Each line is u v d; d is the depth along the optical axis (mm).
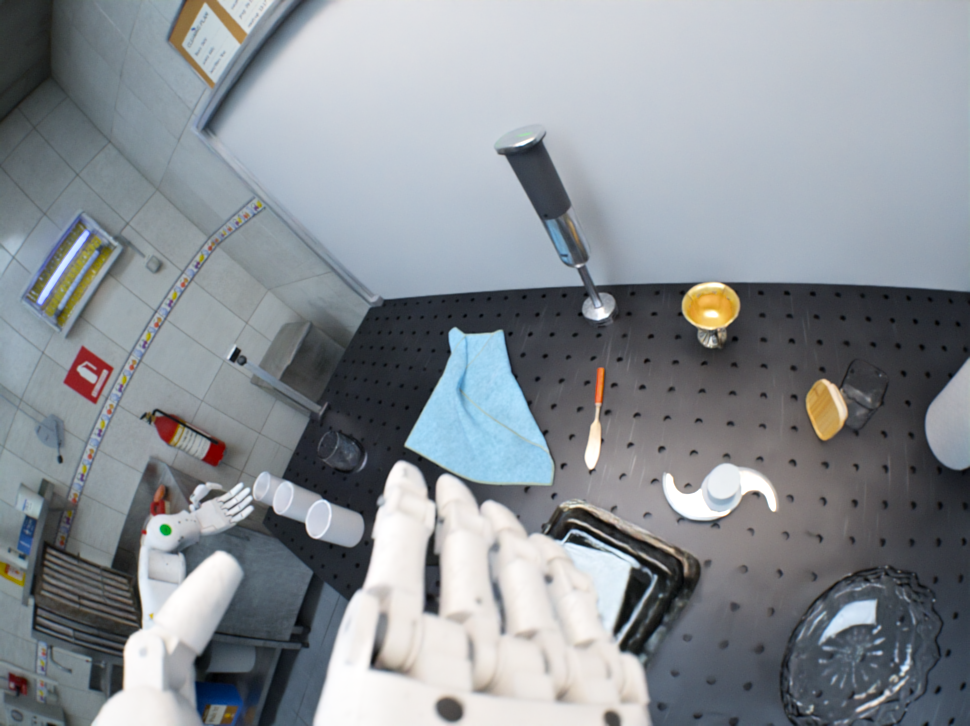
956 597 171
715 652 338
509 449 668
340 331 2173
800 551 354
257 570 1292
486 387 770
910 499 289
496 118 520
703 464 493
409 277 1022
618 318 714
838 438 397
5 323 737
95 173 1049
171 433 1395
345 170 719
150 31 569
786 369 494
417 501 105
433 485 704
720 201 498
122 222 1229
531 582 97
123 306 1285
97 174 1060
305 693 1287
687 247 605
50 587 578
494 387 754
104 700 744
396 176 697
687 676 336
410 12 387
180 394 1559
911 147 253
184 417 1573
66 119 823
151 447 1404
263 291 1966
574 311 778
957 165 215
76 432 1061
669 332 641
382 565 77
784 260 528
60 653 651
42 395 915
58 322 986
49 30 416
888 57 190
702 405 541
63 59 585
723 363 558
